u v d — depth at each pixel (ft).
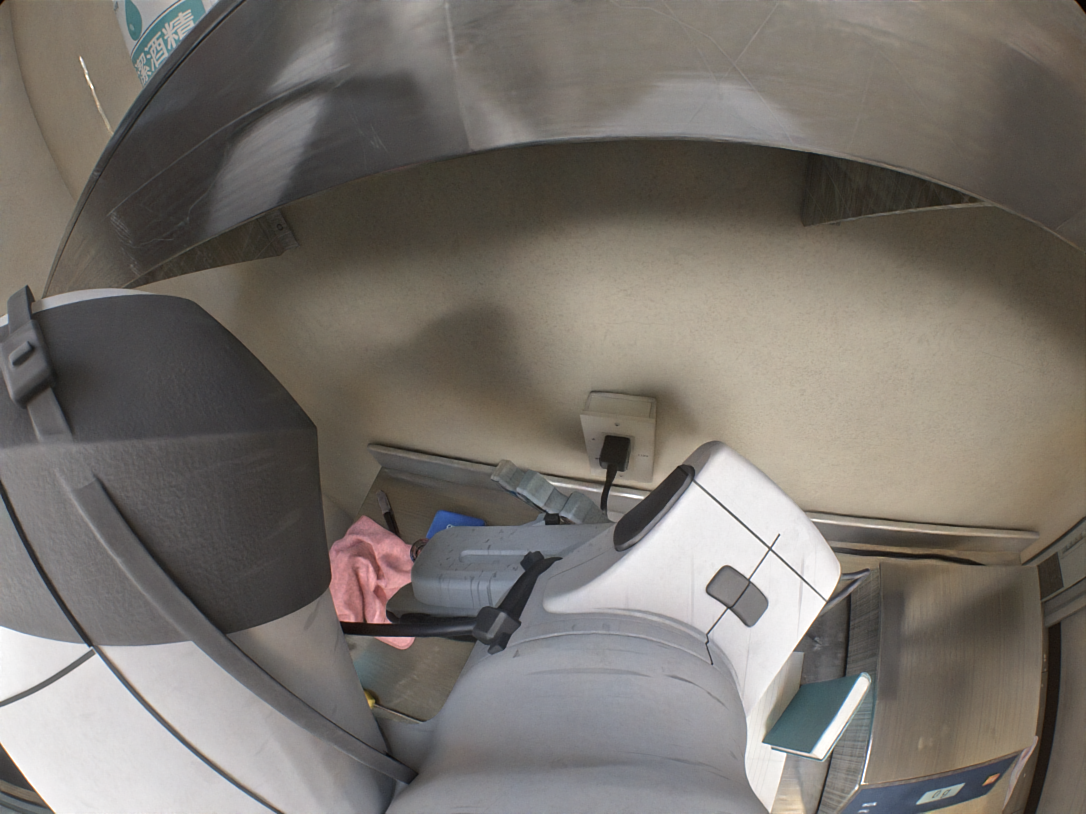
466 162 0.871
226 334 0.188
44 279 1.154
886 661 0.988
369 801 0.182
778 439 1.329
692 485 0.342
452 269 1.171
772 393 1.174
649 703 0.232
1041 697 1.490
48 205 1.002
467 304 1.274
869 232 0.672
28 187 0.782
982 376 0.764
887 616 1.084
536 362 1.406
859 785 0.752
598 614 0.322
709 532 0.332
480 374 1.553
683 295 1.013
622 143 0.740
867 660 1.109
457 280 1.202
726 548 0.331
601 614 0.321
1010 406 0.765
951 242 0.571
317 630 0.195
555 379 1.450
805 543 0.334
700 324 1.069
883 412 1.049
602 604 0.325
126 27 0.183
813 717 0.965
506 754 0.193
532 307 1.210
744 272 0.895
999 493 1.049
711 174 0.732
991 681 0.718
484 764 0.186
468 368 1.544
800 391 1.124
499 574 0.591
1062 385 0.576
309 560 0.194
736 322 1.021
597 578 0.333
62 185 1.050
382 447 2.317
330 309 1.485
